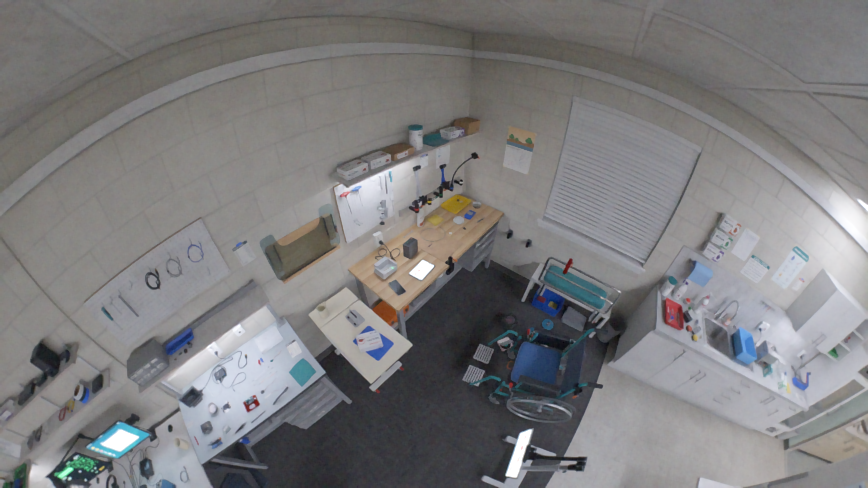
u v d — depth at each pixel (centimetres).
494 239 288.6
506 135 226.1
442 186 230.4
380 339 154.4
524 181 237.8
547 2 63.9
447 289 292.2
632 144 153.6
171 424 67.0
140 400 53.9
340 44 106.3
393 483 122.3
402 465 136.4
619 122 152.9
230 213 102.7
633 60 118.1
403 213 223.9
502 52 179.6
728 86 53.7
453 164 259.3
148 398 60.1
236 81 77.6
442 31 161.3
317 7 73.5
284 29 81.8
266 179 114.3
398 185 205.8
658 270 174.4
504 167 245.1
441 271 198.2
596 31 86.2
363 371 139.7
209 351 103.2
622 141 159.0
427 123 200.4
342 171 138.3
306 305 172.7
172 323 81.6
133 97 38.2
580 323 245.5
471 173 275.9
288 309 158.8
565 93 169.7
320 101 120.3
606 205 193.3
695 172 120.8
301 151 125.4
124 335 50.6
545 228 244.6
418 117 188.9
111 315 44.1
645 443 118.6
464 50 184.6
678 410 131.9
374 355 149.8
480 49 194.1
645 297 193.2
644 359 159.3
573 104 172.8
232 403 94.2
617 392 172.9
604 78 138.6
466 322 255.9
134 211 54.9
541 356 169.6
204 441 65.7
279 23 77.7
